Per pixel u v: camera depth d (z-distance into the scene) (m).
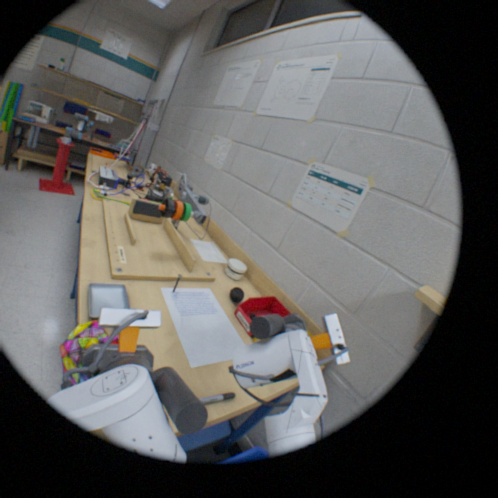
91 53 3.032
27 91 2.841
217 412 0.429
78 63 3.013
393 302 0.584
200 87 2.032
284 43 1.183
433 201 0.543
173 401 0.197
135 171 1.911
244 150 1.308
